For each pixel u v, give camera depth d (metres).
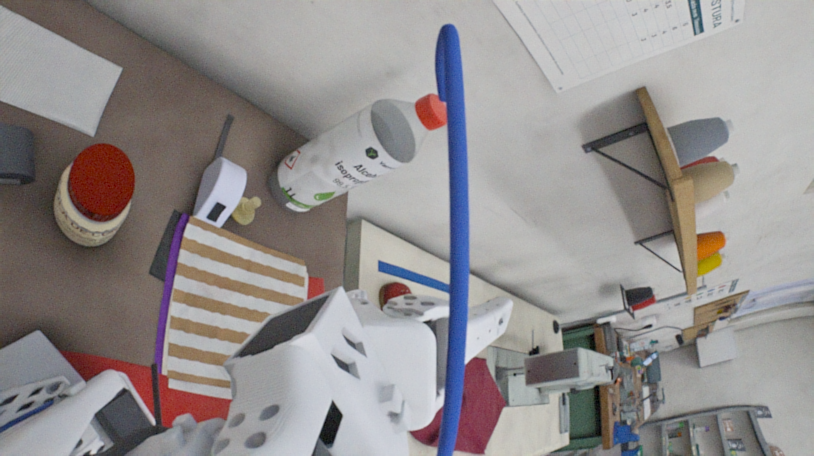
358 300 0.159
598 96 0.543
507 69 0.508
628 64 0.479
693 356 3.562
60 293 0.260
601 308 1.661
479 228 0.926
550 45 0.464
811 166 0.667
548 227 0.927
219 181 0.388
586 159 0.686
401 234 0.949
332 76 0.516
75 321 0.264
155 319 0.337
